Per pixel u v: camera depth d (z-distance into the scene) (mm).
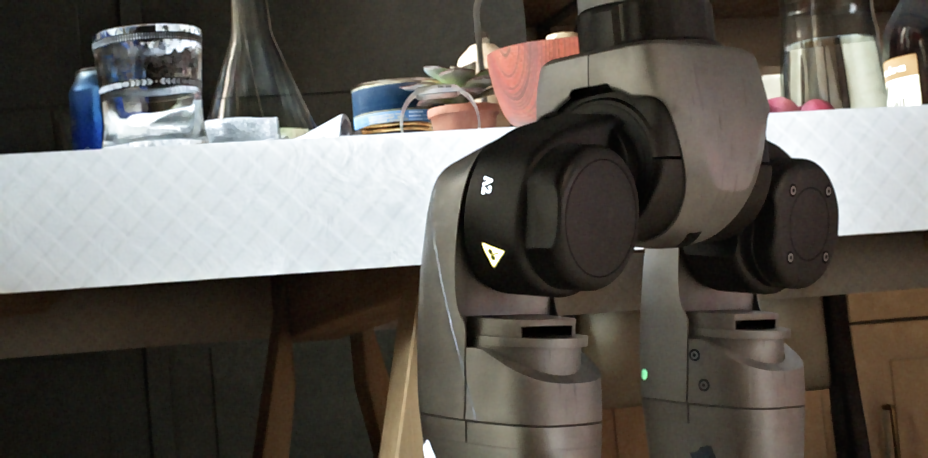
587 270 1393
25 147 3369
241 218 1646
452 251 1411
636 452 3680
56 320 2404
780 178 1559
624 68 1455
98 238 1619
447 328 1414
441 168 1687
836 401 2630
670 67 1451
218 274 1636
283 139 1831
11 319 2393
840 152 1767
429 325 1426
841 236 2589
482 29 3562
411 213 1678
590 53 1475
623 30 1485
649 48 1451
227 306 2450
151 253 1627
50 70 3386
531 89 1792
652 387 1608
